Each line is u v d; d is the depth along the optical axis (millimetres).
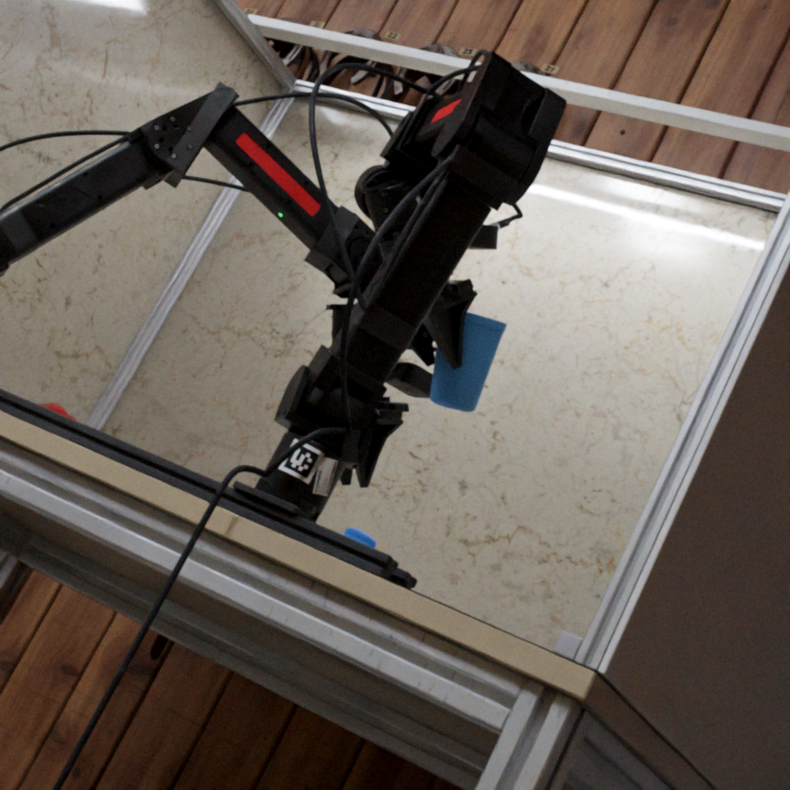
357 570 1395
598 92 2379
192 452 2561
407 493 2371
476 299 2495
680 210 2432
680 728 1401
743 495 1405
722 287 2338
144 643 2712
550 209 2526
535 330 2425
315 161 1561
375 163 2714
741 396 1359
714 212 2406
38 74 2432
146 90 2610
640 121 2836
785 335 1405
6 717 2752
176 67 2652
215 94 1943
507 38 3069
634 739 1347
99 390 2664
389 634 1363
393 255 1524
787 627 1551
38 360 2547
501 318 2460
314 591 1412
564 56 2986
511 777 1271
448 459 2372
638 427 2278
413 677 1335
